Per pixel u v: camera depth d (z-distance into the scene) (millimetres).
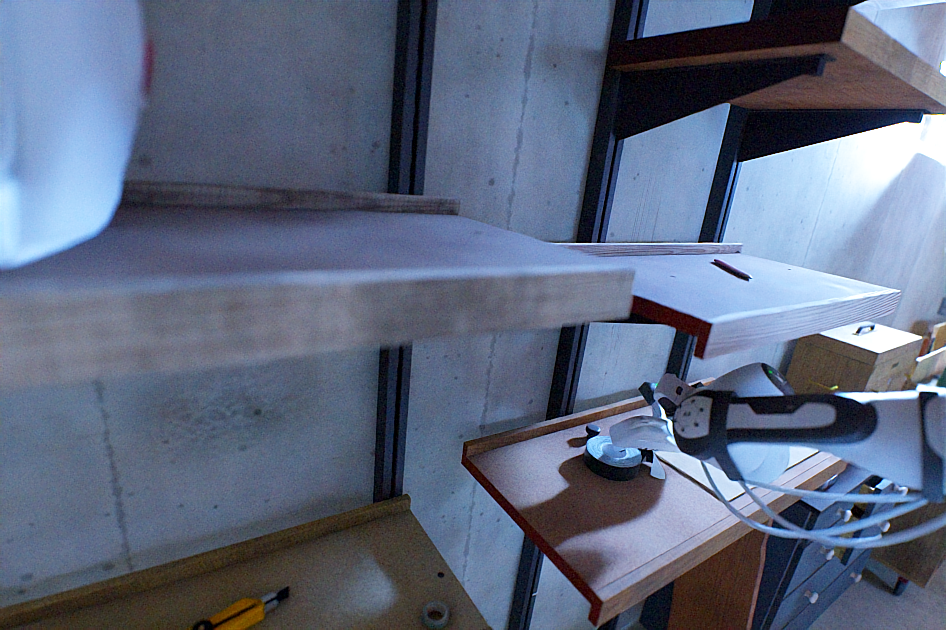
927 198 2002
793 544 1241
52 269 256
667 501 825
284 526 797
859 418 507
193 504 700
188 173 567
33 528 594
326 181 657
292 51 584
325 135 637
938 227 2218
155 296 247
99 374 244
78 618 586
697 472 911
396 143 664
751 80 653
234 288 267
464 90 722
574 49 802
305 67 598
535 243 533
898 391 1717
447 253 421
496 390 961
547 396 1051
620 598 638
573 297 416
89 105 253
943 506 1746
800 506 1220
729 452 640
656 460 901
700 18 936
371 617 643
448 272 350
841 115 902
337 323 307
